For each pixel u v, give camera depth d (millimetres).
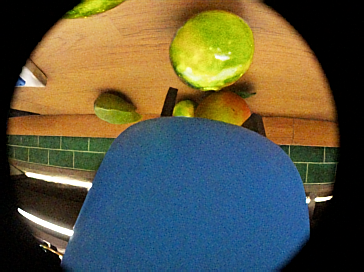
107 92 300
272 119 457
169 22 113
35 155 616
